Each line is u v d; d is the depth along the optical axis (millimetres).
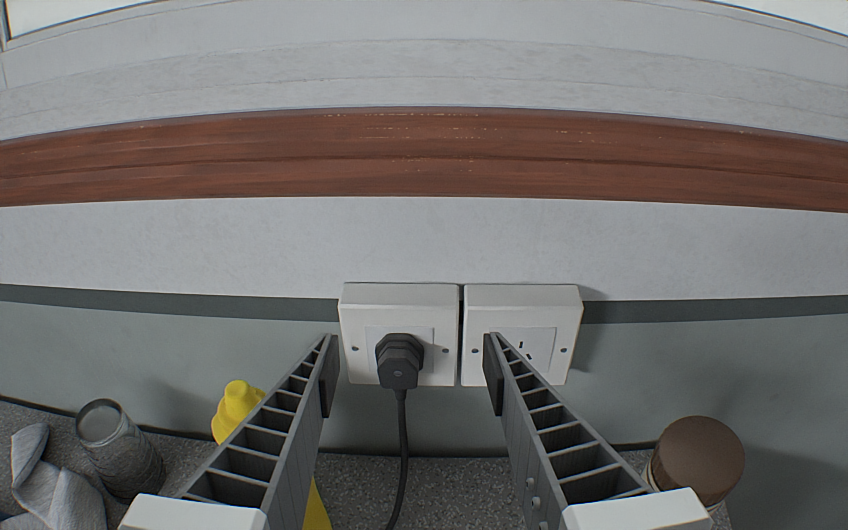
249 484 96
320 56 322
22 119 339
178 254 411
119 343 477
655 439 544
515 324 405
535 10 316
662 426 530
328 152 341
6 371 529
